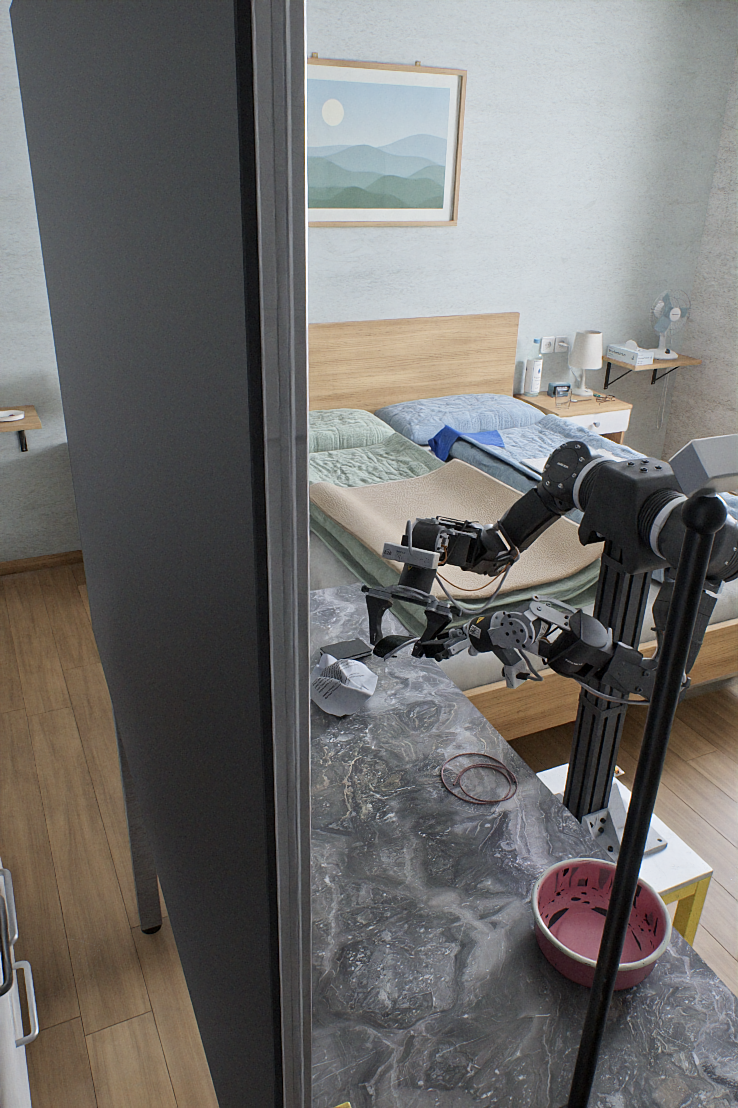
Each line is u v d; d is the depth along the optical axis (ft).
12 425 10.293
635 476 4.284
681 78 13.400
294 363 1.128
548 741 8.827
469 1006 3.149
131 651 3.215
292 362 1.128
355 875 3.701
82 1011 5.935
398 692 4.962
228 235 1.093
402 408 12.754
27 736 8.649
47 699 9.231
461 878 3.703
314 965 3.287
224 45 0.986
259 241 1.047
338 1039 3.017
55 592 11.419
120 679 3.936
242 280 1.065
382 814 4.046
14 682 9.502
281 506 1.210
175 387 1.587
